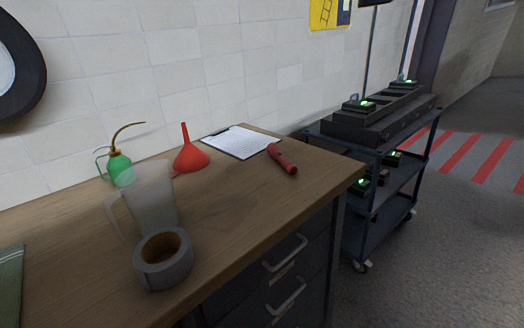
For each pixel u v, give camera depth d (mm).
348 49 1596
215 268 453
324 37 1411
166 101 935
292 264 721
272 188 666
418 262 1404
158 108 923
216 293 534
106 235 570
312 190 636
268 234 515
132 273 464
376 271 1379
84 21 713
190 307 422
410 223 1669
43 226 630
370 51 1737
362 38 1661
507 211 1689
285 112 1387
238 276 568
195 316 543
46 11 662
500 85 4167
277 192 646
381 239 1366
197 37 937
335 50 1511
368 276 1358
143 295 420
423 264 1391
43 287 462
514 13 4228
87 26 721
